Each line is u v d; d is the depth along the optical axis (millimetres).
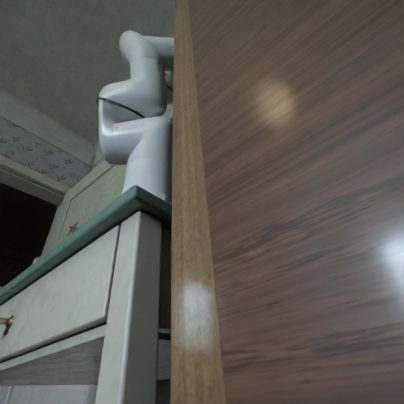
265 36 289
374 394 106
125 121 615
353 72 184
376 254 127
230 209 208
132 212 323
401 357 105
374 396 105
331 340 124
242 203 202
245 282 169
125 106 576
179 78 420
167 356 417
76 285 340
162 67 622
